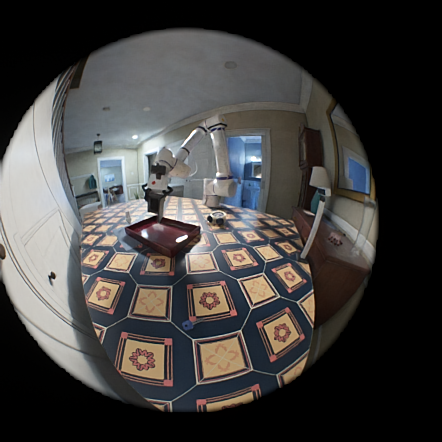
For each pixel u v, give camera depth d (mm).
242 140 3075
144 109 1529
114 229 636
